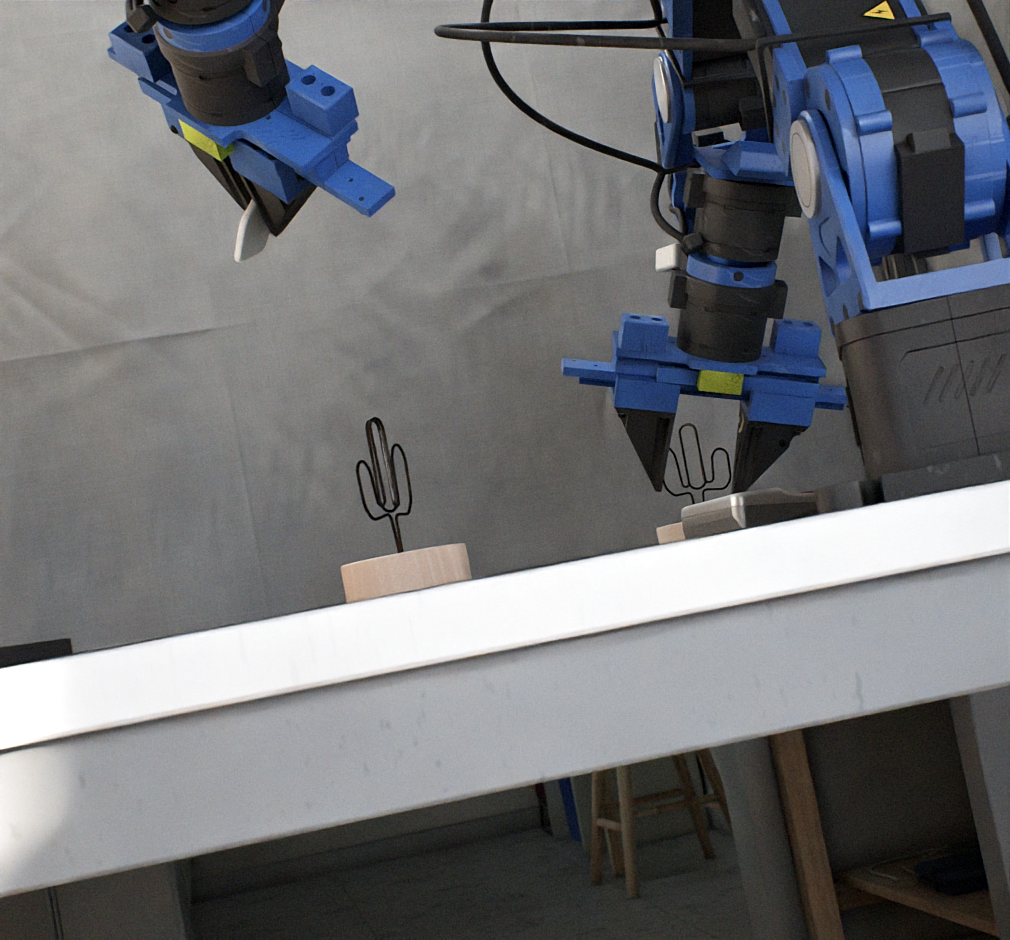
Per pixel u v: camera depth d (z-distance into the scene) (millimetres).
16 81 1470
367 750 562
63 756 547
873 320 700
